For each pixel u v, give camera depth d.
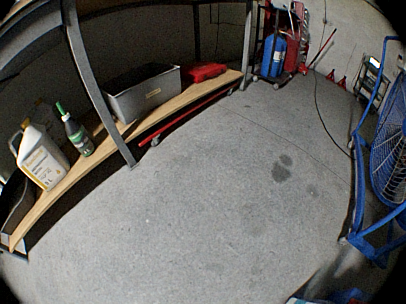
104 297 0.266
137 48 0.882
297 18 0.697
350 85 1.534
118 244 0.439
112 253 0.409
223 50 1.595
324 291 0.197
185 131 0.843
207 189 0.599
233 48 1.708
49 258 0.301
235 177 0.629
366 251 0.152
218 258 0.411
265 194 0.562
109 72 0.839
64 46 0.463
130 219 0.514
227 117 0.916
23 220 0.266
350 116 0.983
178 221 0.512
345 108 1.095
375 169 0.340
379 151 0.349
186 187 0.610
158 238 0.467
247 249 0.422
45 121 0.445
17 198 0.327
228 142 0.771
